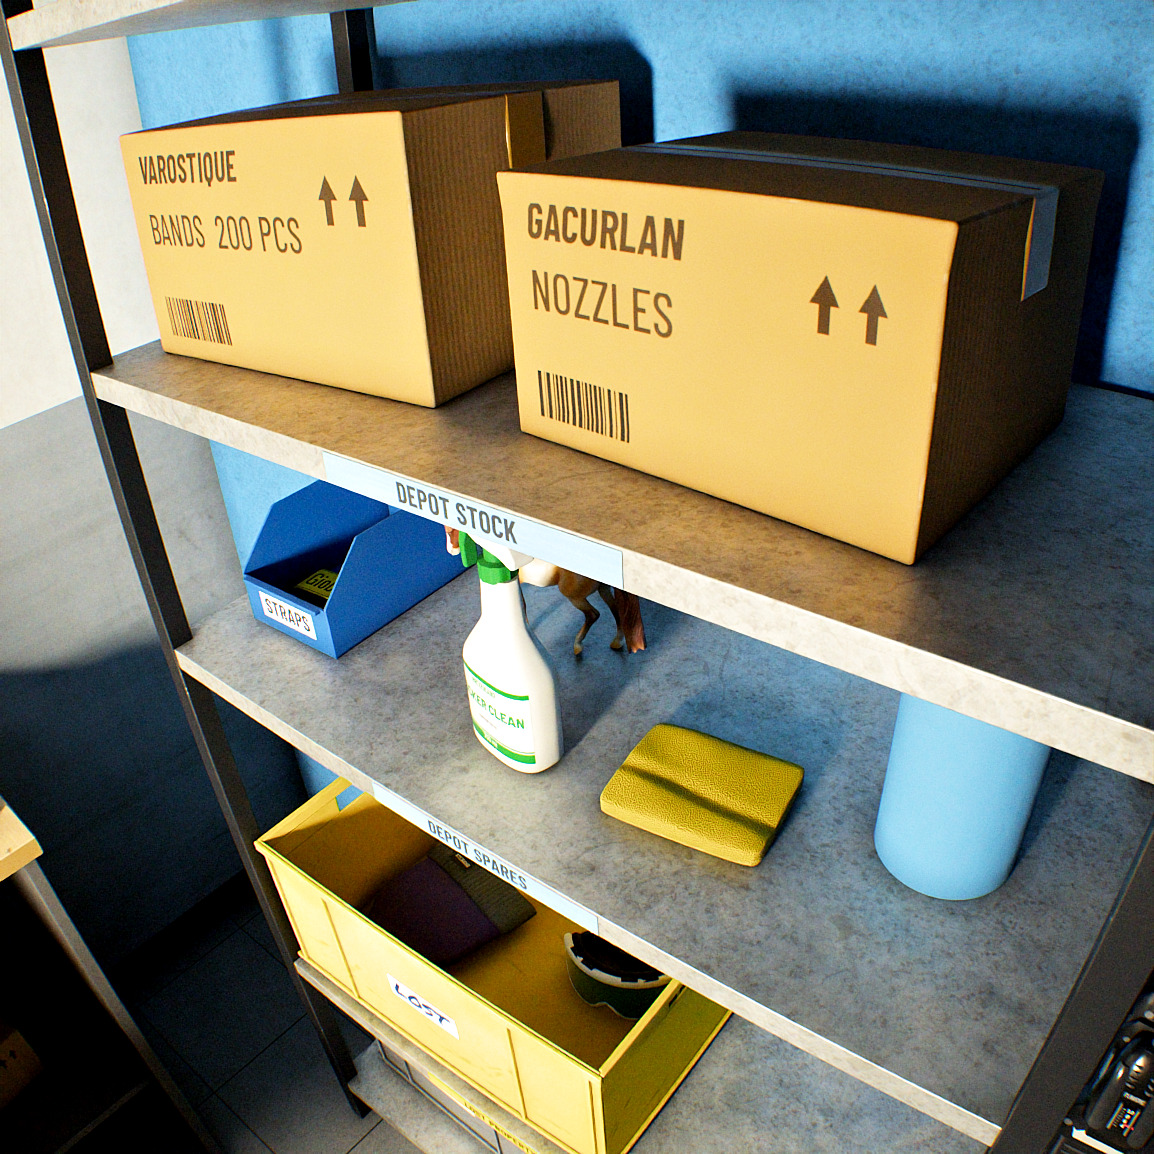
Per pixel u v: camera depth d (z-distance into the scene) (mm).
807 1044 622
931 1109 569
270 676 1001
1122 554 483
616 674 973
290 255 720
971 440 489
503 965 1349
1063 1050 470
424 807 825
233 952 1981
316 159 656
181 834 1899
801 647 469
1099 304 681
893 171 515
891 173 508
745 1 743
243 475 1669
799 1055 1193
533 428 650
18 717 1528
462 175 663
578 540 536
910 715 659
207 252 782
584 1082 958
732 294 490
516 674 800
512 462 620
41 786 1598
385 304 685
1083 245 552
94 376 871
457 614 1084
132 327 1505
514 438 654
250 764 2006
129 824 1783
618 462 606
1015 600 453
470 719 925
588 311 568
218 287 796
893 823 709
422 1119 1504
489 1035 1055
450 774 860
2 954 1603
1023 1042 585
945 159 566
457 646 1031
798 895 717
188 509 1706
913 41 675
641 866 755
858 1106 1119
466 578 1149
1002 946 655
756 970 661
